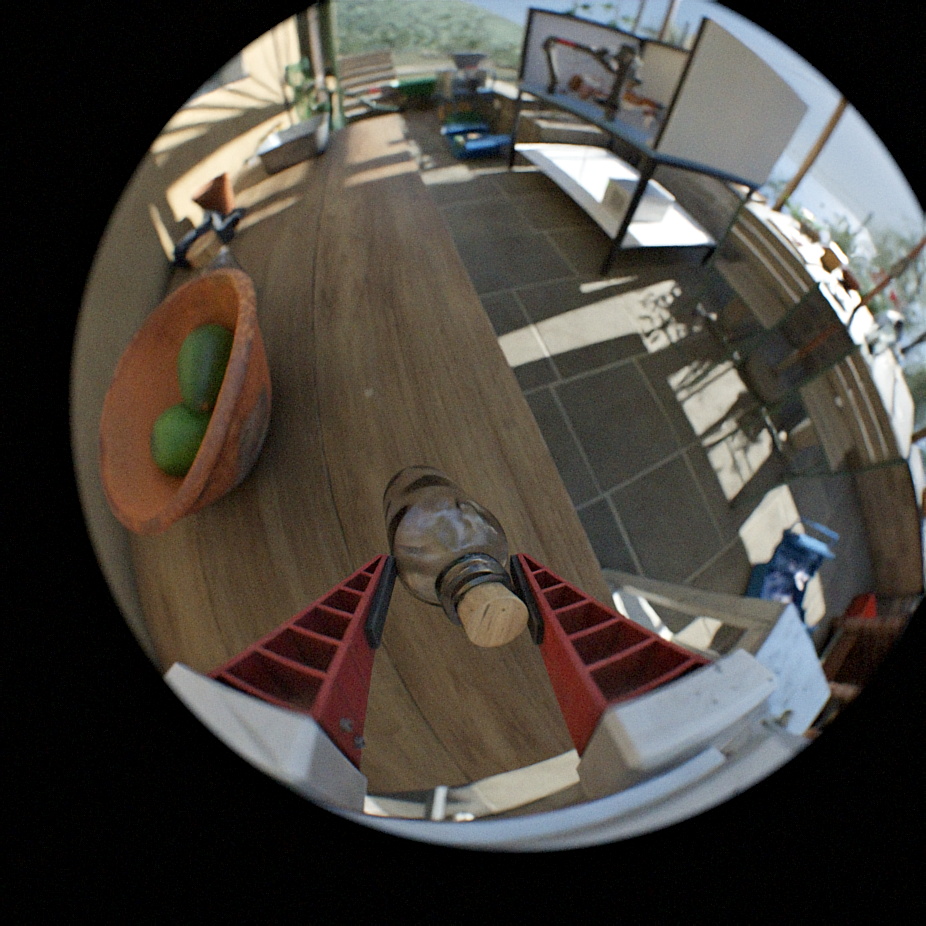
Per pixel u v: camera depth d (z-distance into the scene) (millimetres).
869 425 521
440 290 322
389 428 253
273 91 599
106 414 96
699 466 1187
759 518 1109
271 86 559
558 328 1388
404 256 341
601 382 1297
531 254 1592
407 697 159
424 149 2199
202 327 170
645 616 730
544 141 1971
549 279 1521
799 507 1150
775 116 619
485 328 307
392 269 330
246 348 144
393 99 2623
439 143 2290
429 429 257
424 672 173
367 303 306
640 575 983
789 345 1660
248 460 181
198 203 293
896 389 639
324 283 313
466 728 152
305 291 306
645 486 1128
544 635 54
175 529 167
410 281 324
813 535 1085
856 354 529
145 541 144
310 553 199
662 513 1088
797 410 1416
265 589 175
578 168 1777
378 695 155
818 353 1446
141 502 104
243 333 144
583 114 1065
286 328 282
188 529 173
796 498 1170
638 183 1045
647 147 881
